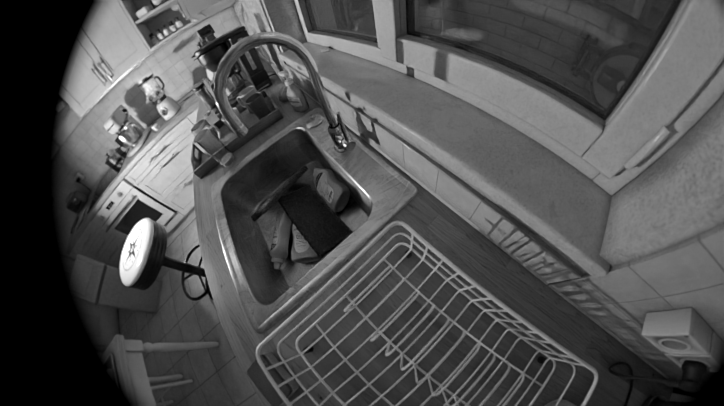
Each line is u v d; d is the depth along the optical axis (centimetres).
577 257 20.7
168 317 74.5
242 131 28.8
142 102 74.7
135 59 47.3
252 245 45.4
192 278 99.9
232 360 71.3
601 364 19.7
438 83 39.6
